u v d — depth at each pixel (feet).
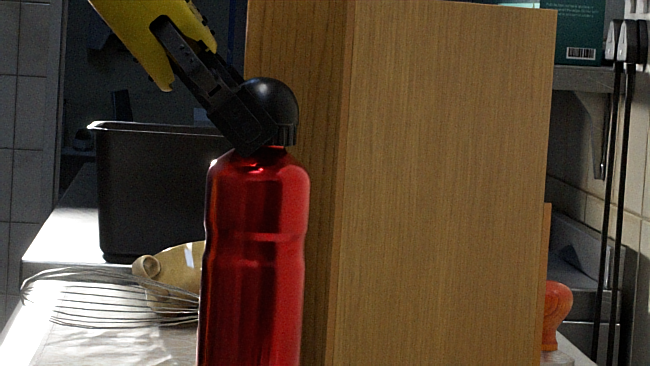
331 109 4.345
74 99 29.718
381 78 4.432
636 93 7.437
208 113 4.056
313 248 4.391
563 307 5.467
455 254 4.743
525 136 4.936
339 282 4.389
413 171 4.569
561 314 5.476
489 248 4.859
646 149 7.234
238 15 20.707
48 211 17.077
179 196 7.194
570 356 5.829
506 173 4.884
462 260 4.770
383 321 4.537
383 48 4.427
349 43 4.326
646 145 7.234
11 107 16.976
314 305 4.394
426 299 4.666
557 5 7.482
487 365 4.908
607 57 7.091
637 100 7.414
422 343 4.672
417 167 4.580
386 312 4.543
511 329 4.979
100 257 7.182
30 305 6.156
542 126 4.994
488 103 4.787
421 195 4.604
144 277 5.726
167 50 4.018
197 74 3.932
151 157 7.166
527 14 4.884
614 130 7.082
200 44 4.060
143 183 7.181
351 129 4.364
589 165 8.208
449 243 4.718
